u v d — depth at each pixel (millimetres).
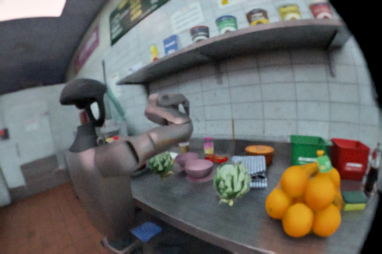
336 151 340
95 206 355
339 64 317
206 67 888
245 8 558
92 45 1939
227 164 385
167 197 513
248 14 446
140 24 1155
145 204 493
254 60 664
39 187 2655
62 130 3094
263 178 436
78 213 1914
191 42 895
